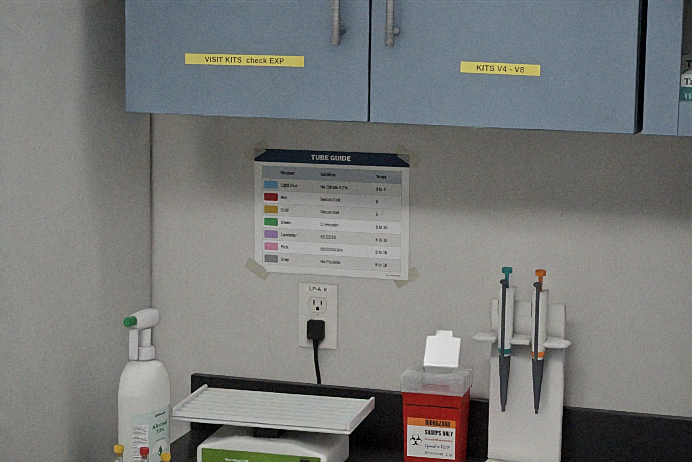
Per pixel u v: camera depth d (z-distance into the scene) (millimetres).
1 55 2563
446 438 2881
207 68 2717
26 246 2673
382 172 2991
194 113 2734
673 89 2510
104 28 2890
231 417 2831
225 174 3079
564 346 2814
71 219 2815
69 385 2844
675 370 2893
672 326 2884
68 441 2853
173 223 3122
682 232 2856
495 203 2942
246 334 3112
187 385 3161
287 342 3091
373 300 3032
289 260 3065
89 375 2914
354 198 3013
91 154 2871
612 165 2874
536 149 2908
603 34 2528
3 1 2559
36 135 2683
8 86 2589
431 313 3004
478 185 2946
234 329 3117
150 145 3113
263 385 3087
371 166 2996
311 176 3030
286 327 3087
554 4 2543
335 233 3033
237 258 3095
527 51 2564
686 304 2872
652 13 2503
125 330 3042
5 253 2611
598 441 2922
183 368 3158
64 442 2839
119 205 2988
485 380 2993
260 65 2690
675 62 2504
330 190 3024
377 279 3024
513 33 2567
